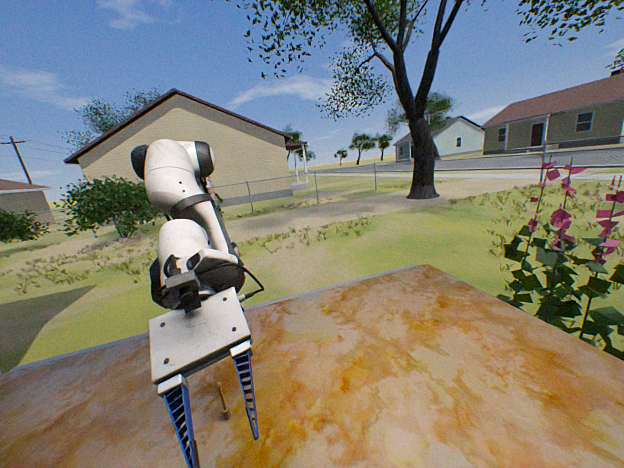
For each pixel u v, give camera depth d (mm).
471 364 645
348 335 814
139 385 728
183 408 278
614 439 454
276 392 642
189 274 316
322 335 831
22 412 692
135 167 622
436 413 538
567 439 463
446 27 5060
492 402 545
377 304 963
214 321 338
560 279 1600
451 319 823
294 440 524
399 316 874
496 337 722
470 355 673
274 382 673
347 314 926
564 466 426
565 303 1720
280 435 537
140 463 521
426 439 493
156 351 305
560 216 1688
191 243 417
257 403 619
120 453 547
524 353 657
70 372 824
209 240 575
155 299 442
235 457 508
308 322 911
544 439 467
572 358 624
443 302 919
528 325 751
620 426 472
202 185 810
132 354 870
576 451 444
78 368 837
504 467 435
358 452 487
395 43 5547
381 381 632
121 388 727
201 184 782
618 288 2185
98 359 869
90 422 632
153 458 527
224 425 576
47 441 598
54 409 687
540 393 550
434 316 849
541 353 650
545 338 696
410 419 533
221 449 526
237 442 535
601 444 449
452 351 694
